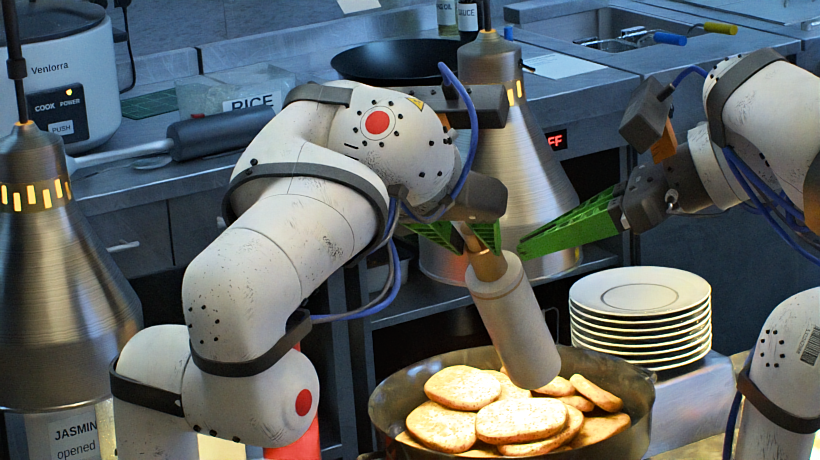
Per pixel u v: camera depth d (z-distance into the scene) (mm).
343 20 4799
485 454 2185
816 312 1523
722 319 4666
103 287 1838
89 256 1837
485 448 2198
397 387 2327
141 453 1549
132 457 1550
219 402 1467
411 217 1603
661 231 4507
